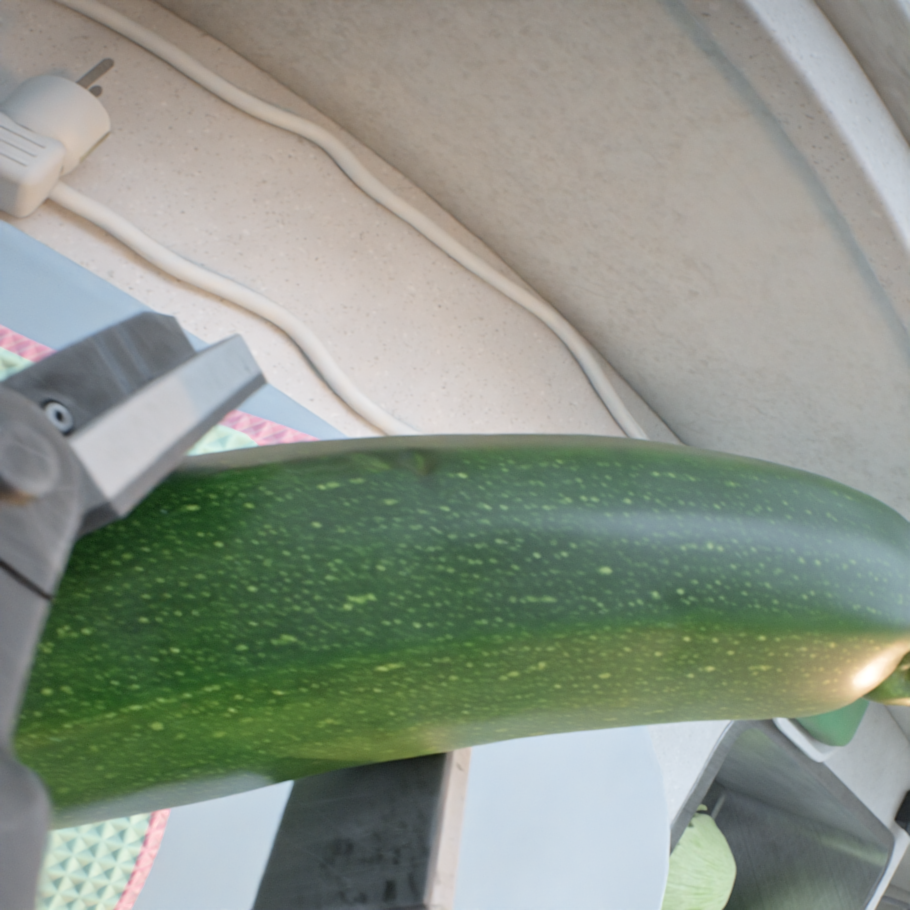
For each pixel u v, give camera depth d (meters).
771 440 0.323
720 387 0.302
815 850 0.789
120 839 0.182
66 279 0.132
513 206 0.236
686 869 0.647
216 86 0.178
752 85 0.129
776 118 0.137
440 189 0.240
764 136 0.154
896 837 0.728
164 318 0.062
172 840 0.192
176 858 0.194
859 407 0.264
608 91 0.160
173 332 0.063
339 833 0.090
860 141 0.135
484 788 0.252
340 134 0.215
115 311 0.141
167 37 0.162
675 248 0.225
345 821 0.091
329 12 0.152
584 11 0.130
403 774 0.094
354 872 0.084
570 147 0.192
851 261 0.189
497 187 0.228
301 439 0.178
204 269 0.205
